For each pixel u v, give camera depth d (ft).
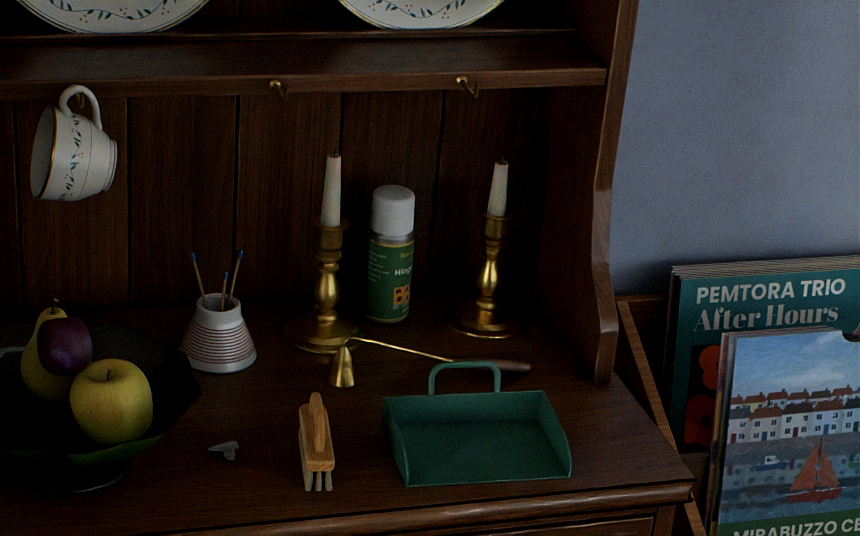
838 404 7.293
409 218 6.673
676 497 6.232
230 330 6.422
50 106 5.636
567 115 6.640
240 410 6.266
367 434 6.224
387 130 6.723
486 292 6.871
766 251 7.744
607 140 6.394
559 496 6.067
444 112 6.760
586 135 6.495
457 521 5.984
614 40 6.192
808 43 7.249
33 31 5.982
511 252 7.183
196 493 5.827
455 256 7.111
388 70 6.026
